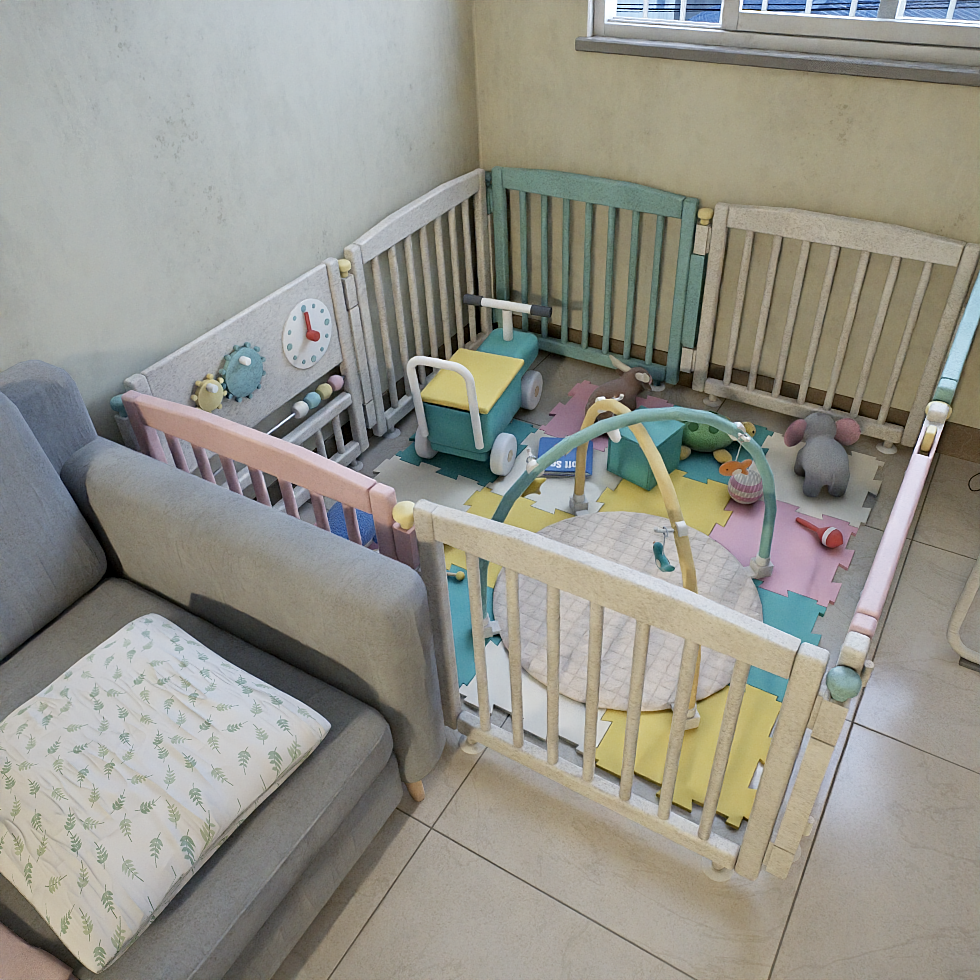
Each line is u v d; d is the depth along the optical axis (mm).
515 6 2235
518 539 1224
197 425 1510
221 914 1028
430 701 1341
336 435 2266
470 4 2286
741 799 1543
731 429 1666
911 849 1468
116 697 1100
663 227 2317
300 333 2005
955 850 1463
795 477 2243
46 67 1377
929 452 1431
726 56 2014
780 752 1180
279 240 1942
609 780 1595
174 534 1333
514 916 1410
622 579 1154
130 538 1416
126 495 1381
